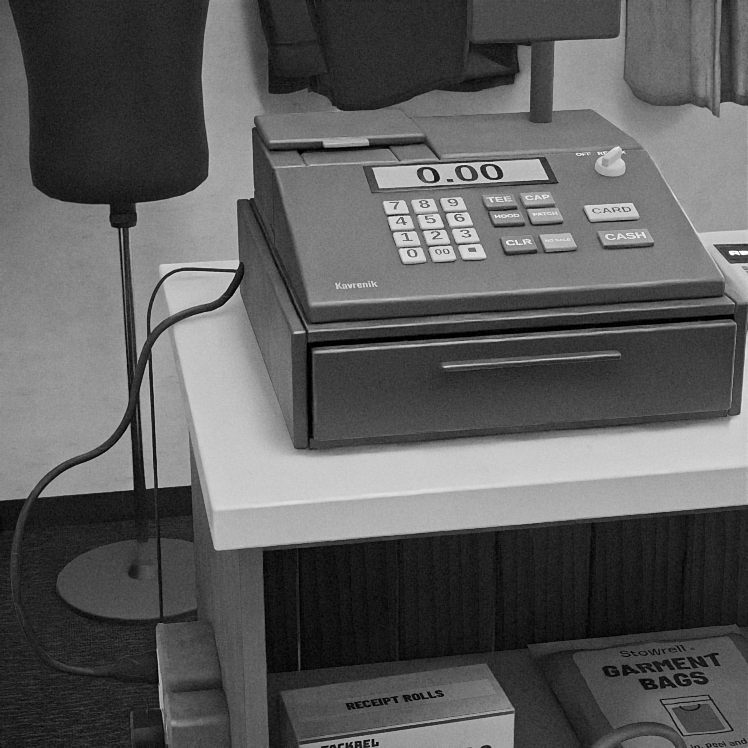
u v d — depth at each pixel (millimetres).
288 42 2985
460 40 3038
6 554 3278
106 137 2773
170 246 3237
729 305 1350
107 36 2713
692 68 2839
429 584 1936
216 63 3134
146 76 2754
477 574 1943
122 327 3276
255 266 1517
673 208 1438
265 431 1373
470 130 1578
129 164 2792
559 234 1388
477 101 3247
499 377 1322
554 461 1315
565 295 1336
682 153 3356
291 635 1928
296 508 1253
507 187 1453
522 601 1966
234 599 1361
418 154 1506
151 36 2733
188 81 2807
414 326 1309
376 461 1317
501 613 1966
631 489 1297
